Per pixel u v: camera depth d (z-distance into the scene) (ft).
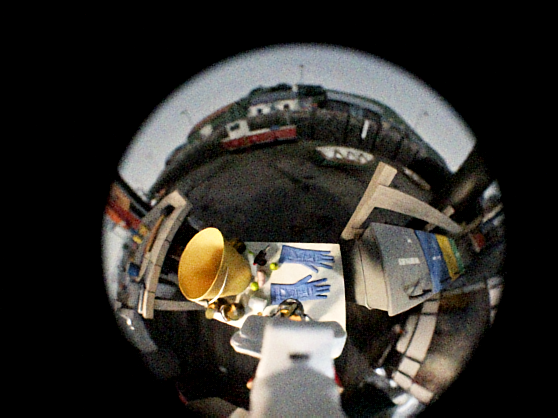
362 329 2.285
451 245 1.097
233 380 1.083
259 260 1.393
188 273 0.769
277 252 1.668
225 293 0.899
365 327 2.306
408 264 0.919
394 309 0.692
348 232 1.745
